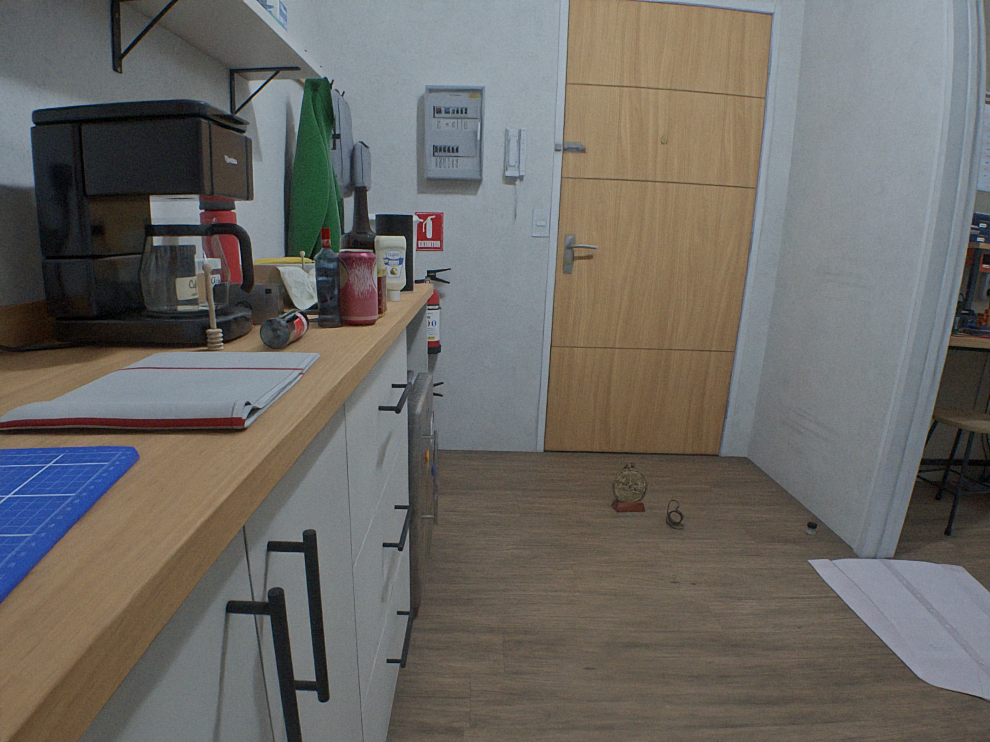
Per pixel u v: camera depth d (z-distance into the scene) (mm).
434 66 2479
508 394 2953
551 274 2751
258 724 444
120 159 691
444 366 2911
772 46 2409
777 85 2472
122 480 353
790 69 2447
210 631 360
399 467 1295
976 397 2609
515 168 2574
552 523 2280
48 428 444
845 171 2158
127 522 301
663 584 1887
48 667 194
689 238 2701
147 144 685
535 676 1475
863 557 2045
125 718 262
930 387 1838
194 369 623
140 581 250
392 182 2639
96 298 754
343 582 750
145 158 691
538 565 1984
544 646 1587
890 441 1904
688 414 2976
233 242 1217
